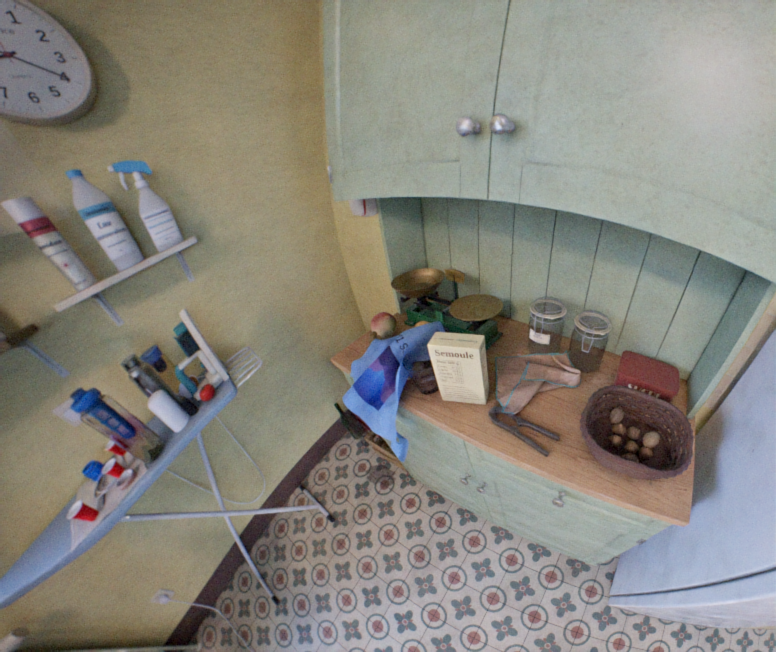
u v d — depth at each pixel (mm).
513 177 295
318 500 955
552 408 595
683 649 800
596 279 650
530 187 300
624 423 588
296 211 587
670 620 842
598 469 503
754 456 463
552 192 297
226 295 435
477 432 515
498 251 682
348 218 757
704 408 812
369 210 505
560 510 627
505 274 726
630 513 524
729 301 560
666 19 111
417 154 299
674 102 184
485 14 128
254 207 410
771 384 485
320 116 434
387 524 1004
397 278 654
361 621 653
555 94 210
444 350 455
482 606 861
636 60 159
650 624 890
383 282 937
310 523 858
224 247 364
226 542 473
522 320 818
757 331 589
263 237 502
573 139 247
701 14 95
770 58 105
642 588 686
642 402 577
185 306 286
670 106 189
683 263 547
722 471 571
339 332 1062
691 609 455
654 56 150
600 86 192
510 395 582
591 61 171
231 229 362
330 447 1172
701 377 627
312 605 601
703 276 548
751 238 251
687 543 576
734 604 326
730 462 551
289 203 540
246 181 331
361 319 1178
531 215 585
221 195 271
